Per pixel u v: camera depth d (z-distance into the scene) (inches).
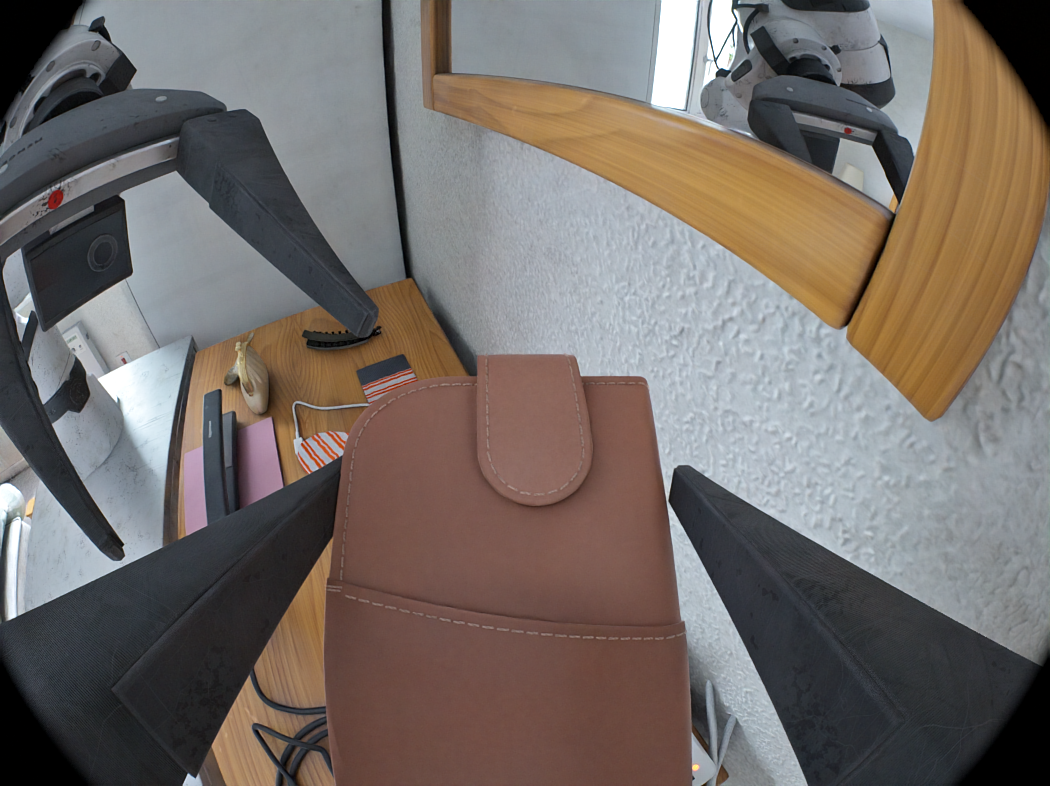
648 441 4.18
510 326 17.17
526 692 2.71
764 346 6.41
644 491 3.89
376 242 29.21
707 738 11.50
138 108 3.14
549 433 3.93
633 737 2.63
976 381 2.88
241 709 9.38
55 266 3.57
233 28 13.08
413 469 3.89
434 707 2.61
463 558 3.50
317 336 22.49
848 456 5.24
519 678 2.77
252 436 18.06
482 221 16.20
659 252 8.07
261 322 28.30
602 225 9.46
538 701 2.67
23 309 31.67
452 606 3.26
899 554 4.37
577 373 4.37
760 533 2.55
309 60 17.50
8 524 19.04
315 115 20.42
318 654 11.63
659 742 2.63
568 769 2.39
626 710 2.75
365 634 2.86
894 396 4.23
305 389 20.63
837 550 5.68
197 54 12.90
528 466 3.77
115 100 2.86
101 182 3.08
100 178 3.01
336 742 2.23
